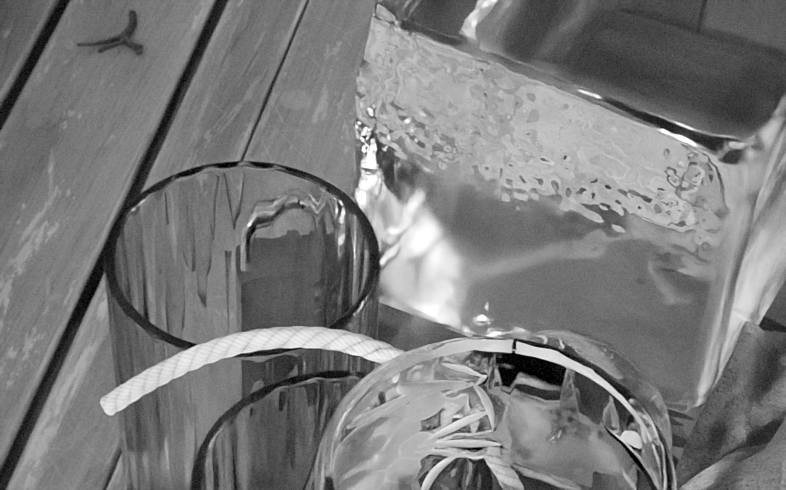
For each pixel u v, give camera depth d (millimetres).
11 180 1124
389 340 633
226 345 485
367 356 479
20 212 1109
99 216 1110
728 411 597
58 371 1064
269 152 683
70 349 1050
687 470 591
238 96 700
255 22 725
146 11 1221
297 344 481
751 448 583
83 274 1083
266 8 731
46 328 1057
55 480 591
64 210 1112
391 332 635
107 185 1126
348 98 703
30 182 1124
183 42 1205
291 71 710
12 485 992
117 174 1132
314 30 724
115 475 594
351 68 712
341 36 723
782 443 556
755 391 606
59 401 1027
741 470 551
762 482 545
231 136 687
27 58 1194
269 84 706
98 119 1159
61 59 1190
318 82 707
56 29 1207
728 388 595
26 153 1138
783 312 645
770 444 564
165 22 1216
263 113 696
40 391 1040
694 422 614
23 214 1108
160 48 1200
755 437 603
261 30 723
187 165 677
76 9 1219
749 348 600
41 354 1045
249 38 720
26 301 1068
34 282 1077
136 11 1221
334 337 479
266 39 720
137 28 1211
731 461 574
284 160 681
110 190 1123
